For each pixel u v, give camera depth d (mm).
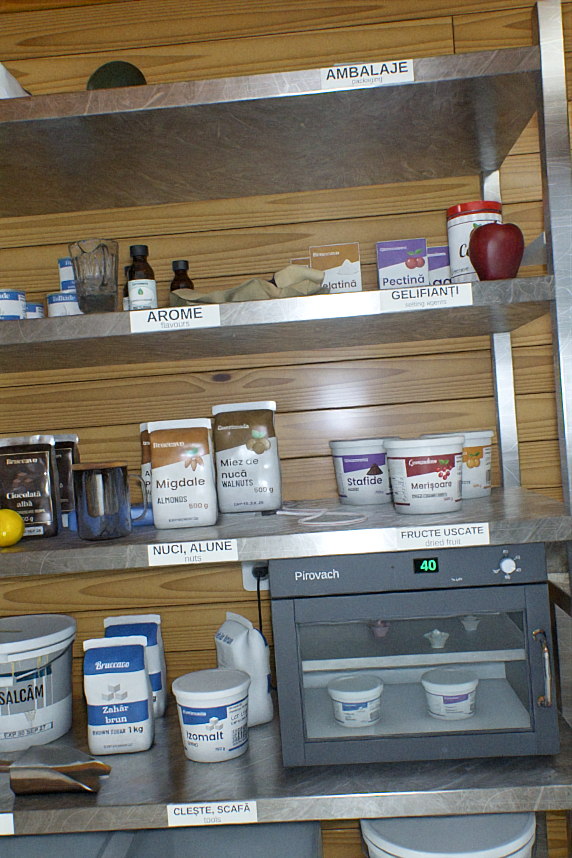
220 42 1719
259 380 1727
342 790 1225
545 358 1692
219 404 1733
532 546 1259
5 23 1745
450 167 1613
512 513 1251
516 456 1656
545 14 1174
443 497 1312
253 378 1728
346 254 1497
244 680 1395
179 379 1737
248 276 1724
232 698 1364
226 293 1280
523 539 1190
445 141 1455
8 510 1303
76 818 1236
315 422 1721
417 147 1476
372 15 1700
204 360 1733
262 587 1717
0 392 1760
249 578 1719
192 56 1723
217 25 1719
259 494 1540
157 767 1359
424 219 1701
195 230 1730
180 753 1410
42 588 1762
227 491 1546
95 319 1221
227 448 1545
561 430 1199
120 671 1425
